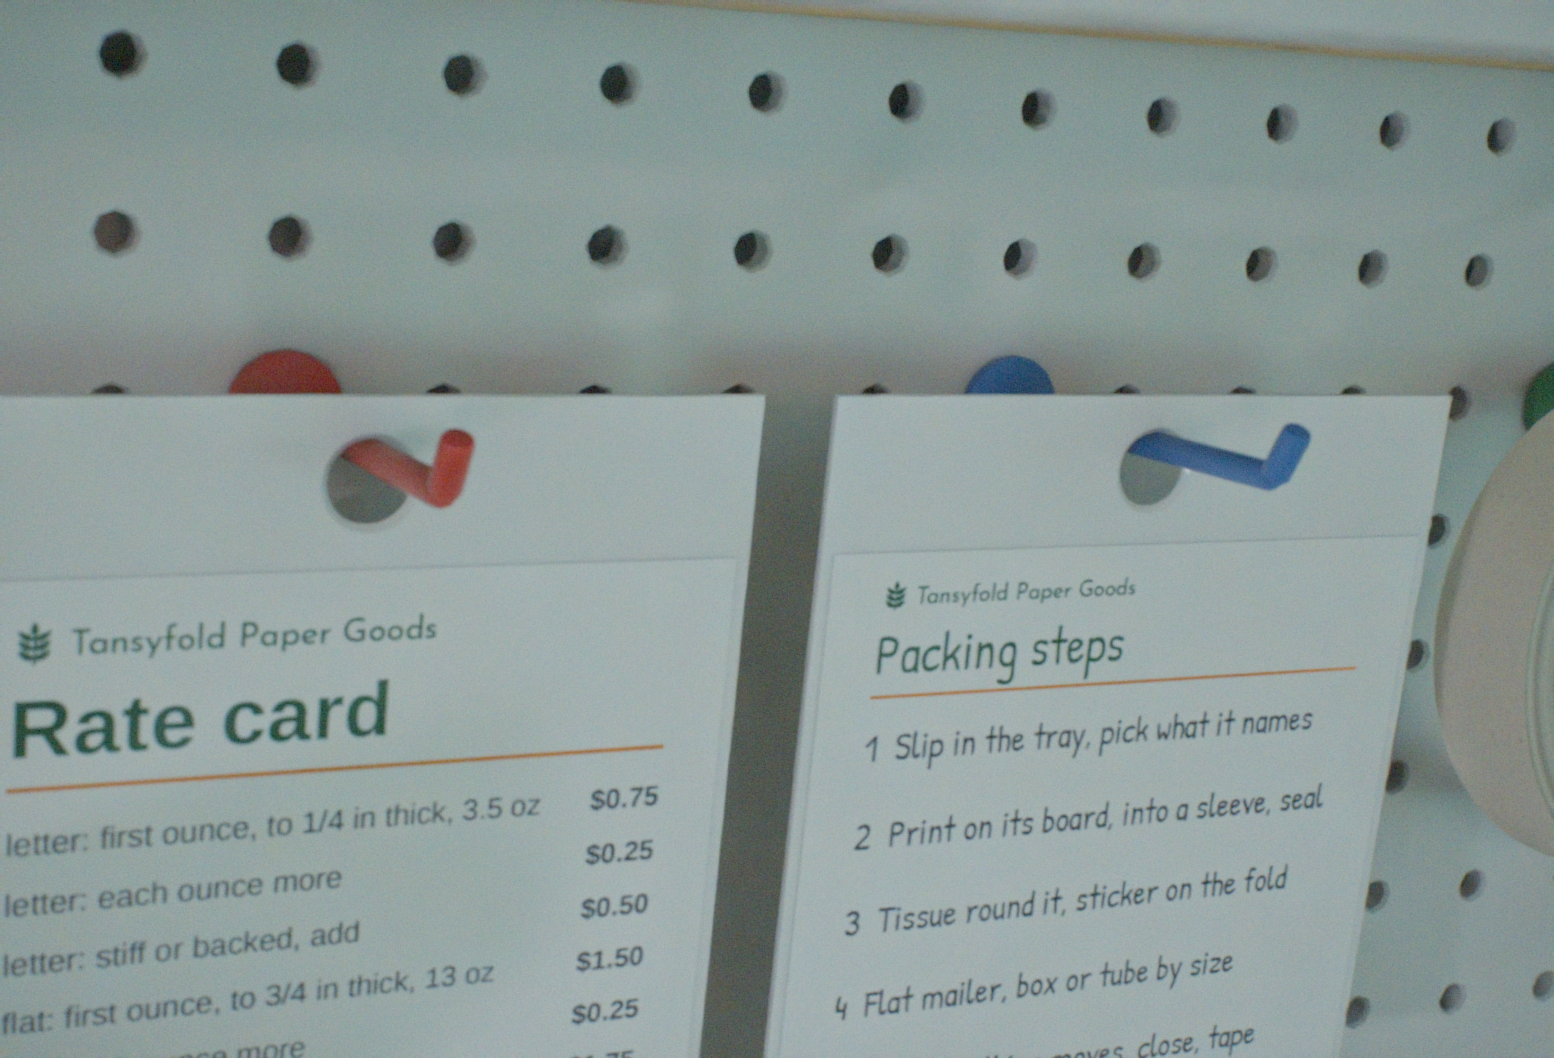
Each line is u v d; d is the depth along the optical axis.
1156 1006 0.416
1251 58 0.430
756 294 0.400
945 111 0.407
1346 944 0.431
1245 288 0.442
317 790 0.339
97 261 0.353
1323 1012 0.433
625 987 0.369
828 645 0.369
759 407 0.353
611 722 0.356
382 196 0.369
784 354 0.405
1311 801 0.419
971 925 0.394
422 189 0.371
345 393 0.374
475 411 0.334
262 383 0.365
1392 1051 0.508
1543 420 0.447
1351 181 0.446
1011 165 0.415
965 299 0.418
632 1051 0.372
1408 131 0.450
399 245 0.372
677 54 0.384
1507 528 0.435
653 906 0.367
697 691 0.361
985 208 0.415
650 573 0.352
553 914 0.360
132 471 0.316
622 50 0.379
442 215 0.374
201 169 0.356
